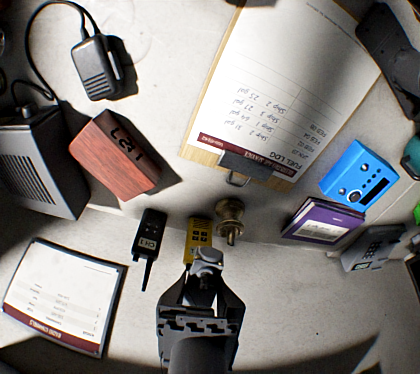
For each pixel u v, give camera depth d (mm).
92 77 193
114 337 288
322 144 281
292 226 395
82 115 261
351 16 141
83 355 236
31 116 197
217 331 154
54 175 255
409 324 427
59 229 404
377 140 266
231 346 154
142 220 392
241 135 281
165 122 275
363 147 257
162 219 415
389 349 351
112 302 333
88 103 247
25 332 209
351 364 322
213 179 353
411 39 135
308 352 349
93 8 149
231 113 257
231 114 258
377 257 502
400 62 144
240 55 199
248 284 463
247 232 477
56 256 350
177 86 235
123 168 283
